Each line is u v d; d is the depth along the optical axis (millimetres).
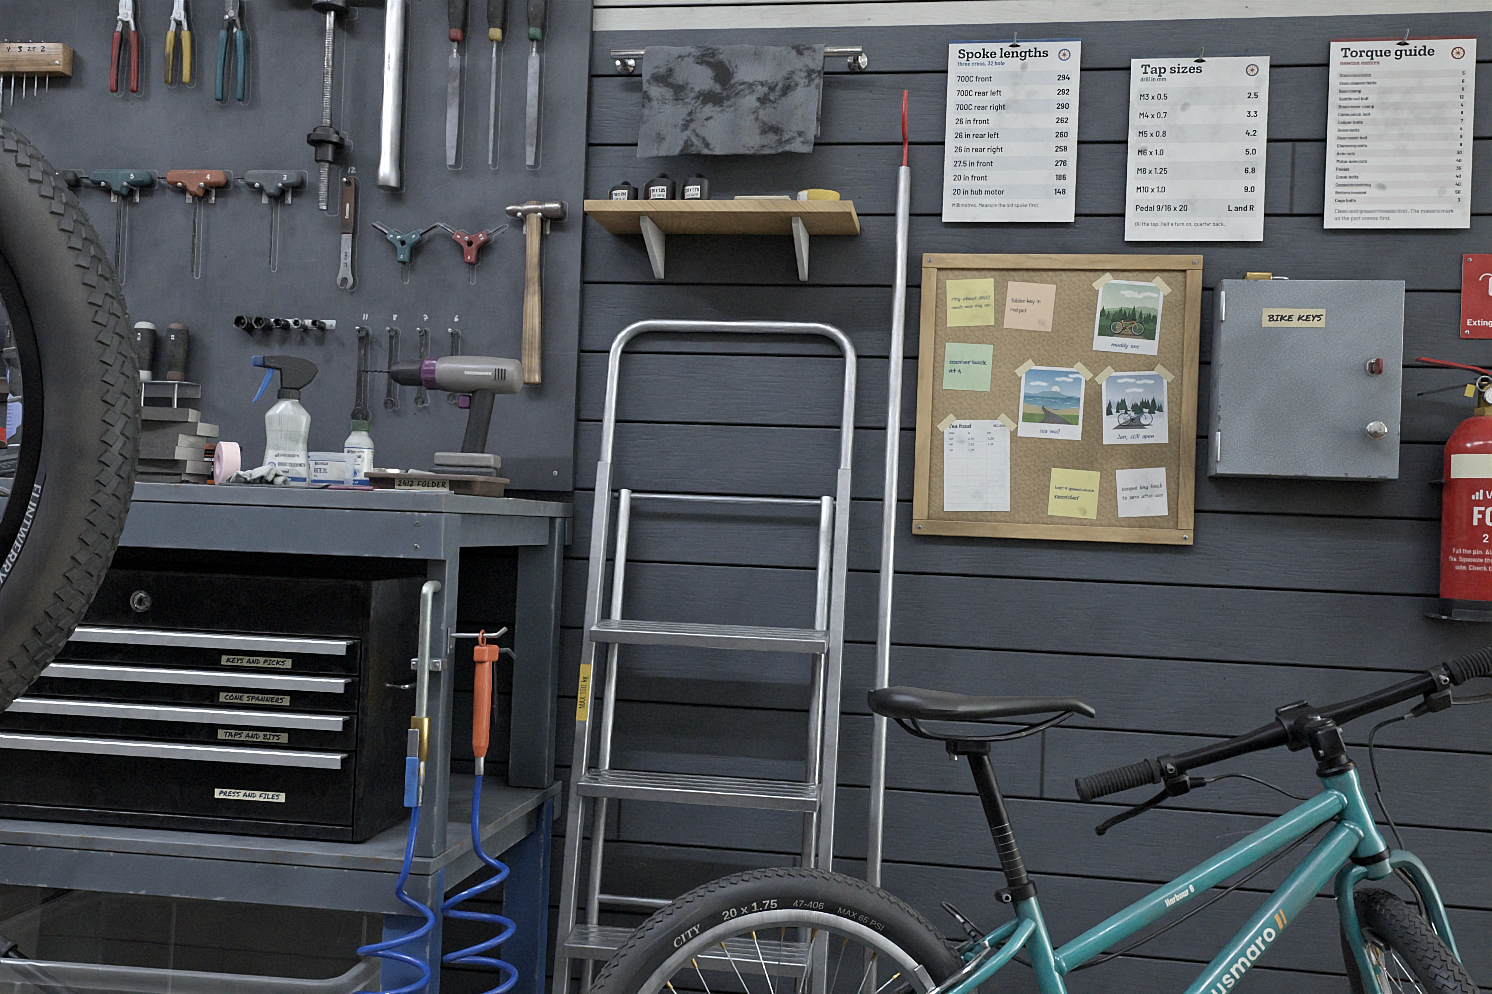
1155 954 2211
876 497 2296
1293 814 1678
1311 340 2117
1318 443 2112
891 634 2287
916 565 2283
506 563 2390
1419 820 2157
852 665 2296
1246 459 2127
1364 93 2186
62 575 912
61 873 1865
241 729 1888
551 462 2363
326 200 2395
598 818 2231
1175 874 2210
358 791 1859
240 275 2457
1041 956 1605
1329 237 2198
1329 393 2111
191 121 2478
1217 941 2197
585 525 2370
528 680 2288
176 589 1906
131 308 2488
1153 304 2225
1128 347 2229
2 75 2517
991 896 2252
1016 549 2259
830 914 1580
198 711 1873
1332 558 2185
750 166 2342
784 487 2320
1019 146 2264
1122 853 2223
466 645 2398
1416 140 2172
